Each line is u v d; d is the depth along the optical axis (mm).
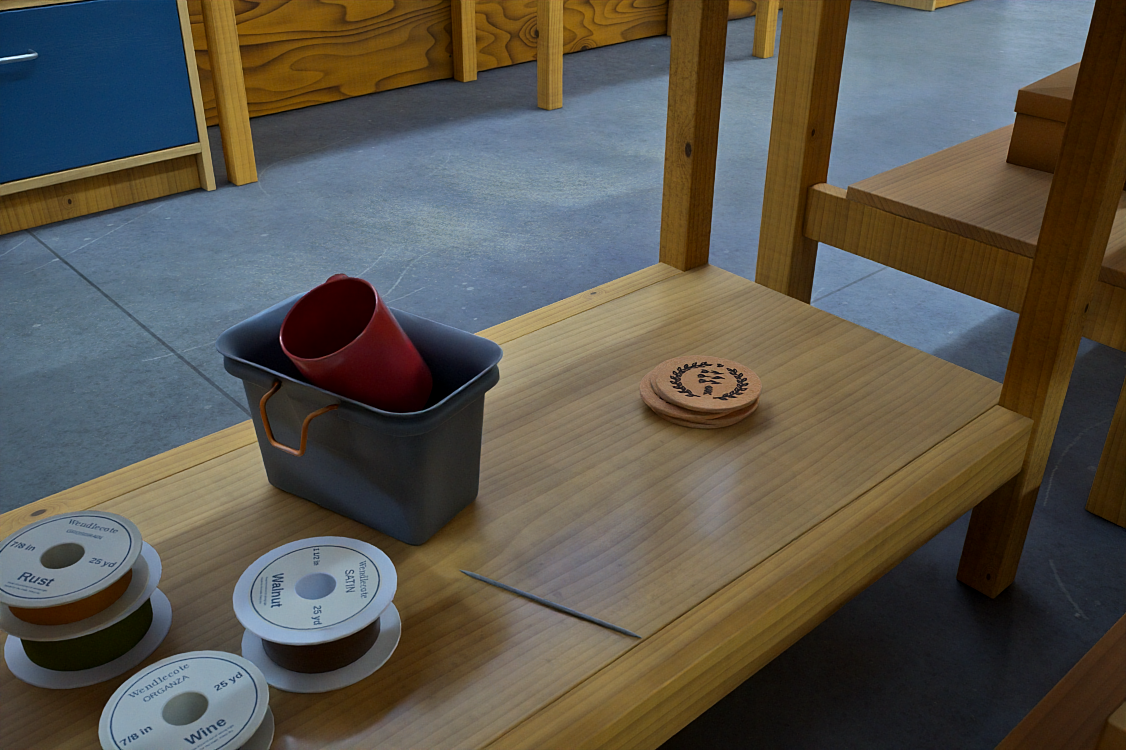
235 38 2063
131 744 640
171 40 1992
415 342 882
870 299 1757
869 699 1009
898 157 2387
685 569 829
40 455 1342
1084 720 614
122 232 1966
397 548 847
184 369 1533
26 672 726
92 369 1530
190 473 932
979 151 1509
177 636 760
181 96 2044
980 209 1314
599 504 900
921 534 938
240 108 2123
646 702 718
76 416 1421
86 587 693
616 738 709
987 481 1000
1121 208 1322
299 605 722
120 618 712
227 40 2053
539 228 2005
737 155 2387
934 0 3769
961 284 1307
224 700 671
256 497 903
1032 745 598
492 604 793
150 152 2049
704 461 957
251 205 2090
